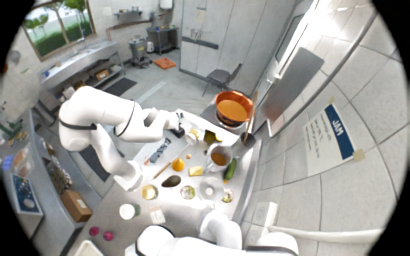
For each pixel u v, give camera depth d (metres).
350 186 0.108
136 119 0.278
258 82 2.041
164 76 2.618
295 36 0.716
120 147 1.419
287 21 1.147
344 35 0.182
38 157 0.376
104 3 1.284
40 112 0.988
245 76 2.216
